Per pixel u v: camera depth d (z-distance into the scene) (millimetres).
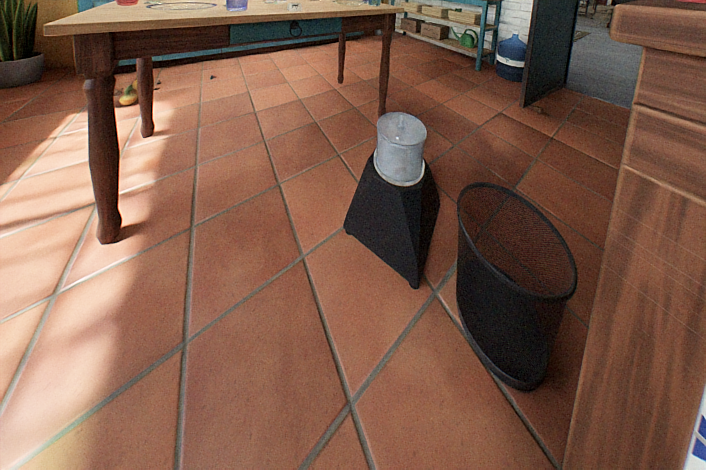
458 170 1071
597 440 215
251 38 906
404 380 499
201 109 1423
